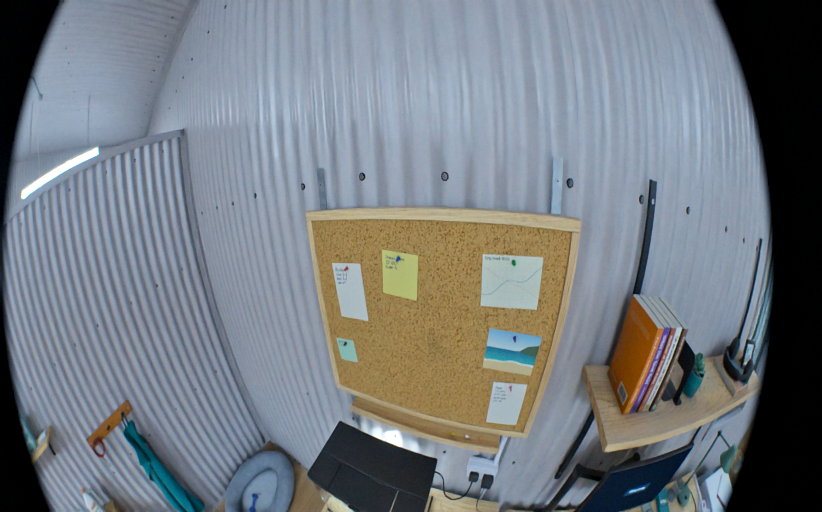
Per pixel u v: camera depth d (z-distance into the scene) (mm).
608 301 380
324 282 709
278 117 649
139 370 745
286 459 1573
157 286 931
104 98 625
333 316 738
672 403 178
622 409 271
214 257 1147
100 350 470
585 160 338
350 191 614
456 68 410
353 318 699
